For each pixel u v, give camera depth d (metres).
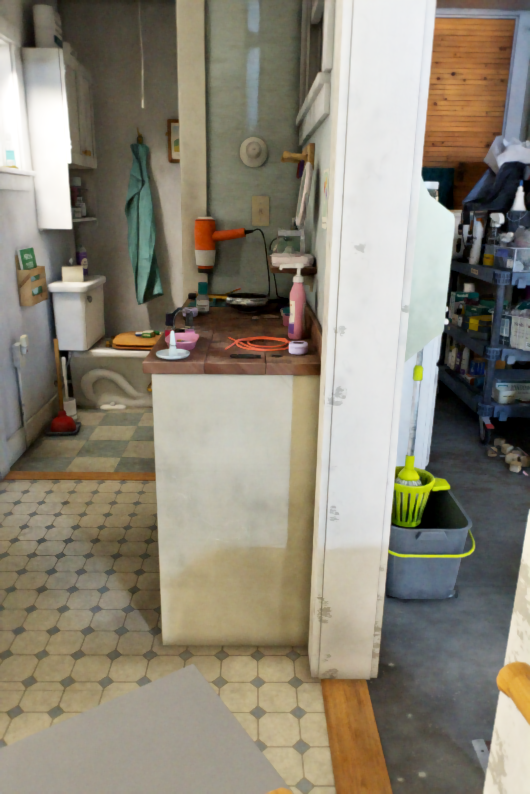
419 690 1.611
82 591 2.000
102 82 3.723
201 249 2.391
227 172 2.402
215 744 0.809
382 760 1.401
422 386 2.623
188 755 0.792
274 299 2.425
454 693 1.603
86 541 2.296
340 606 1.574
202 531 1.650
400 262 1.314
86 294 3.498
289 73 2.299
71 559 2.178
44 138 3.168
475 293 3.768
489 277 3.139
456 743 1.453
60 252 3.695
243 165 2.395
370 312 1.346
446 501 2.148
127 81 3.723
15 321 3.003
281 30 2.256
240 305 2.137
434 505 2.257
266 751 1.424
